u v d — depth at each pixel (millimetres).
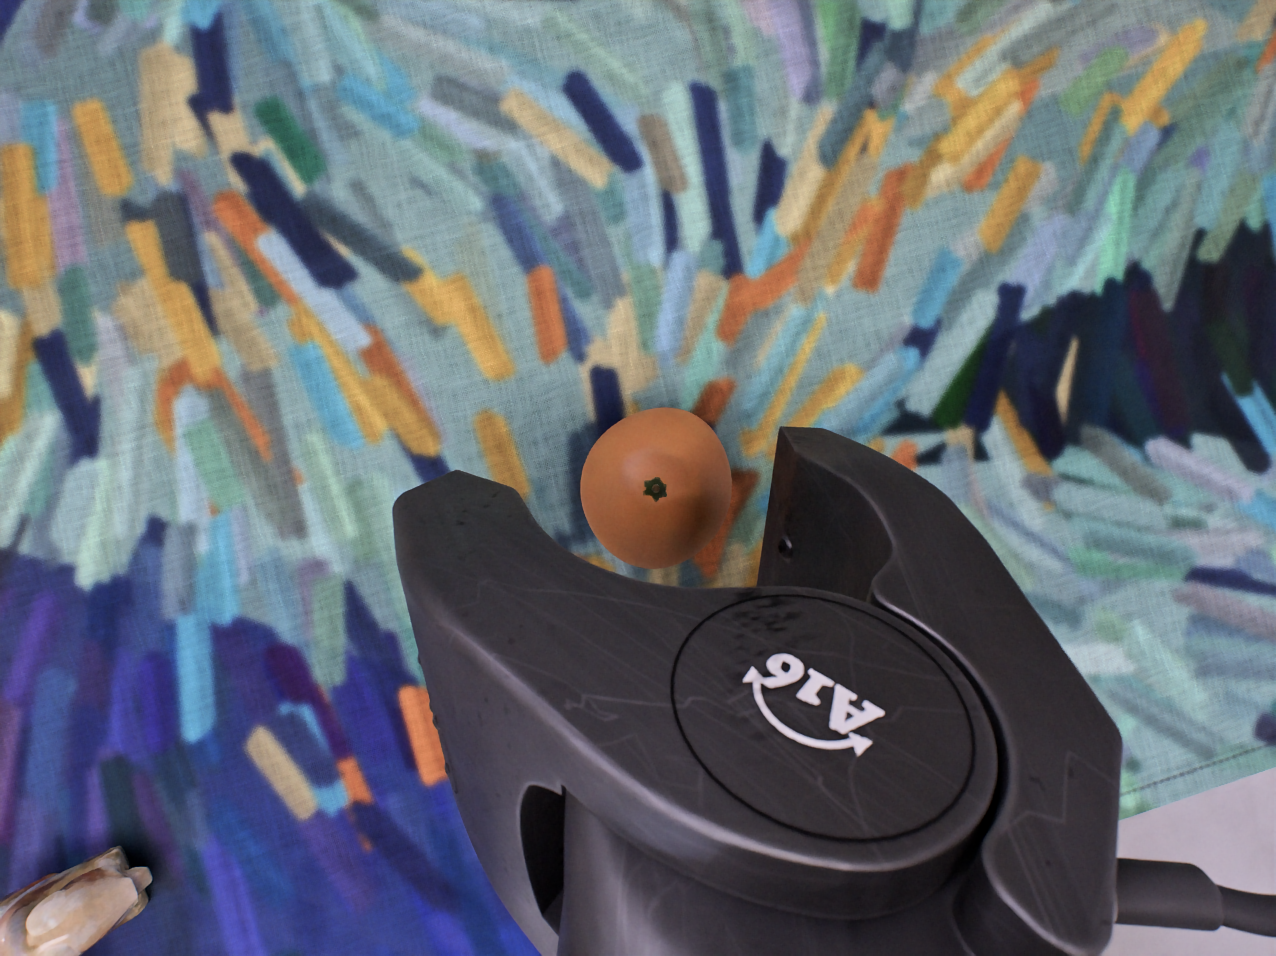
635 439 183
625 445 184
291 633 218
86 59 220
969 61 242
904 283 237
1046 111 243
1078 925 58
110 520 215
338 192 224
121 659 214
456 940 219
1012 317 240
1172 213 246
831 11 239
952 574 101
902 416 236
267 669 217
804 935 67
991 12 243
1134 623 240
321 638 219
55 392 215
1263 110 250
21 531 213
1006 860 63
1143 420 242
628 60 233
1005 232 241
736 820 66
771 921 69
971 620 92
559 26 231
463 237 227
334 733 218
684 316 231
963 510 236
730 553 230
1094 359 242
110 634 214
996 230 241
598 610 93
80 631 214
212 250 220
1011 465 238
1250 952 240
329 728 218
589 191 230
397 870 218
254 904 215
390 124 226
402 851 219
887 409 235
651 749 74
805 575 151
